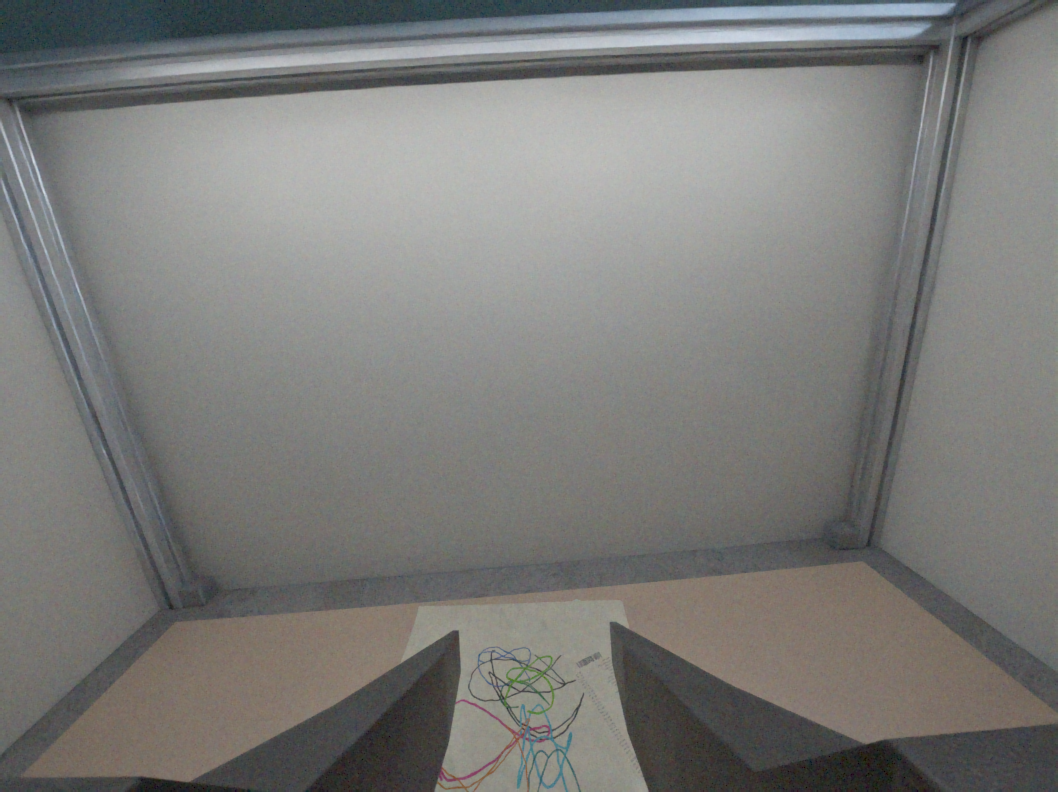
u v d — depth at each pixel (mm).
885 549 693
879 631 537
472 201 554
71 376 555
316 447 644
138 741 458
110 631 589
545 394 638
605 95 525
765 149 552
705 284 601
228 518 673
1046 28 427
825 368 648
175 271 560
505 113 526
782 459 691
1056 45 420
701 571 681
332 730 54
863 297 617
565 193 556
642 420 658
